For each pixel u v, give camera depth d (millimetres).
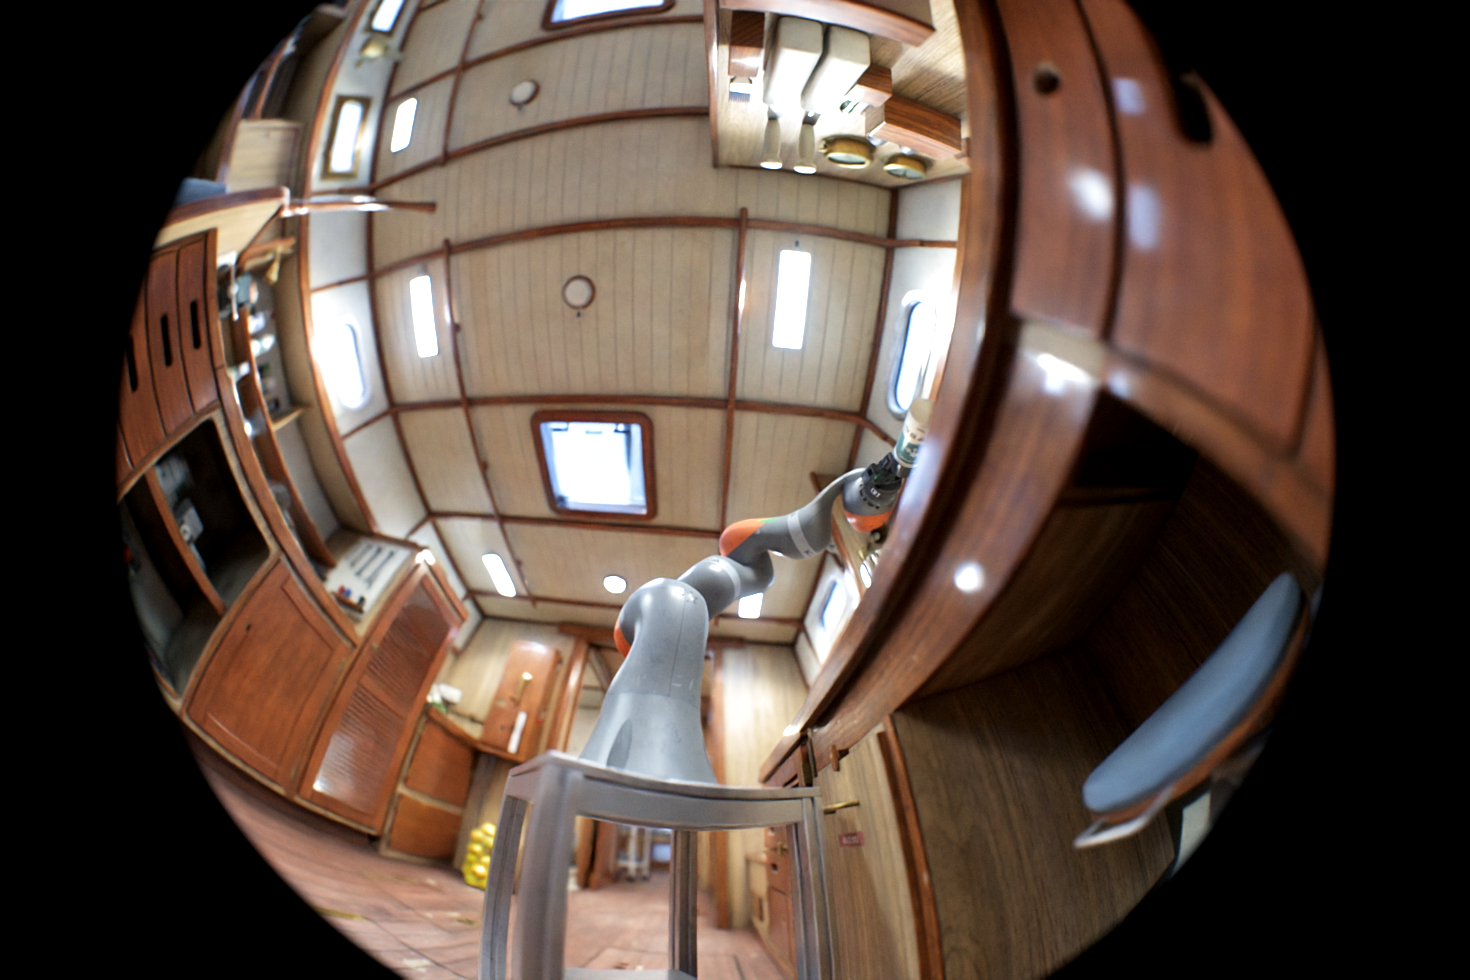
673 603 607
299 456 871
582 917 515
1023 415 205
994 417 239
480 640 1942
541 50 616
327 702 444
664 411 1464
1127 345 97
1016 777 207
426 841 499
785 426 1475
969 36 91
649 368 1373
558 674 1865
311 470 958
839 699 497
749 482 1621
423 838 497
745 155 856
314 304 683
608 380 1393
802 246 1120
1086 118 58
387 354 1179
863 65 249
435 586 1255
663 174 997
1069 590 259
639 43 672
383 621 859
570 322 1266
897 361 1157
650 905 888
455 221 974
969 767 243
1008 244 185
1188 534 183
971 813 188
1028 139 115
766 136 496
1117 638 279
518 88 691
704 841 1877
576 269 1163
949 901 95
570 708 1734
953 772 243
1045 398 181
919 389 1033
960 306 238
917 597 337
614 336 1304
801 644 2097
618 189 1018
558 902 104
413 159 747
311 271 606
